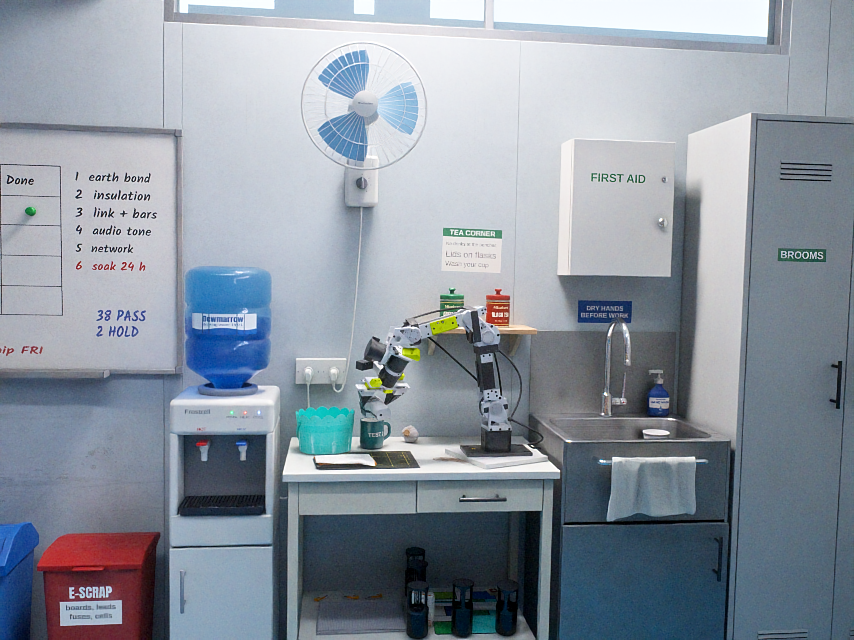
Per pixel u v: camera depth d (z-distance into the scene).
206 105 2.739
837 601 2.644
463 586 2.524
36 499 2.763
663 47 2.913
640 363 2.973
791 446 2.587
